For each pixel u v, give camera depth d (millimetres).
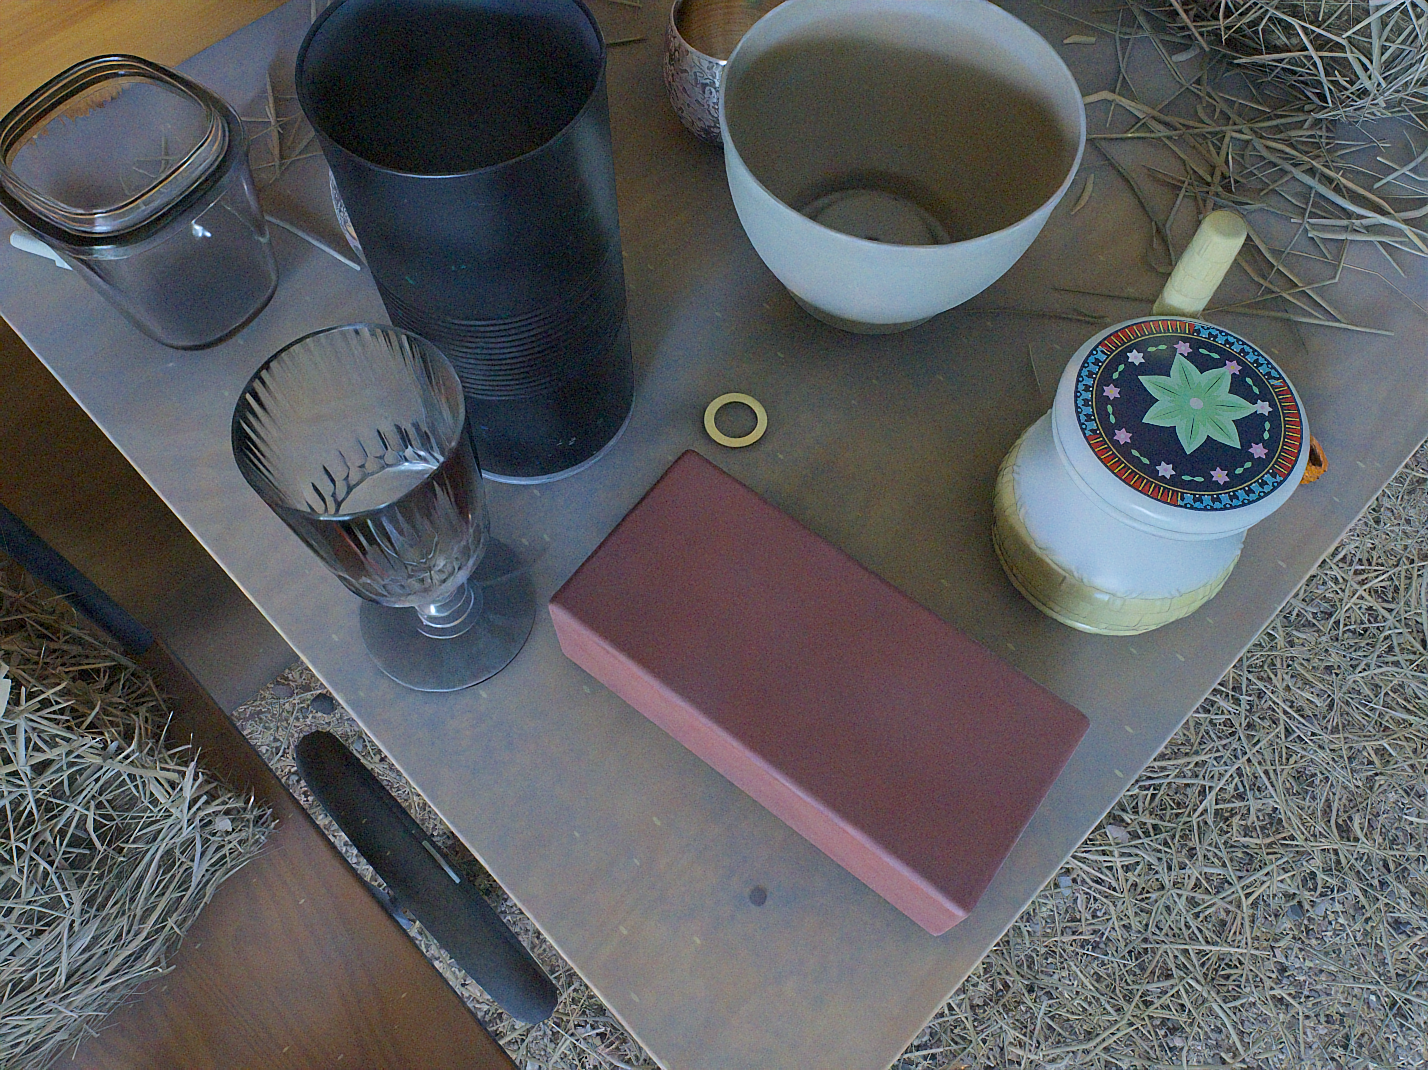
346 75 404
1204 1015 1119
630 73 652
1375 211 614
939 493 534
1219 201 612
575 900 451
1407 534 1362
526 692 489
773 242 499
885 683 430
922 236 582
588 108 365
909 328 571
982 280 502
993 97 555
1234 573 518
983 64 548
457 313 415
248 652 1184
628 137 630
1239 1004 1129
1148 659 499
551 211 383
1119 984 1136
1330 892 1178
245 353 564
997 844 404
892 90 577
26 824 589
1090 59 662
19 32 574
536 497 530
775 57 540
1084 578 464
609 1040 1103
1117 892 1176
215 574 1055
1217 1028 1119
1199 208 610
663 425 549
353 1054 770
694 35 616
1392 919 1167
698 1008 434
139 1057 768
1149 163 627
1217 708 1265
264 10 664
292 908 811
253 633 1167
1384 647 1291
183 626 1072
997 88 551
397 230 380
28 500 833
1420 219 612
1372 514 1367
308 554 516
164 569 997
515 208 373
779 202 471
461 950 864
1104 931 1157
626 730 482
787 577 449
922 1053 1102
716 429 543
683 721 441
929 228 586
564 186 380
